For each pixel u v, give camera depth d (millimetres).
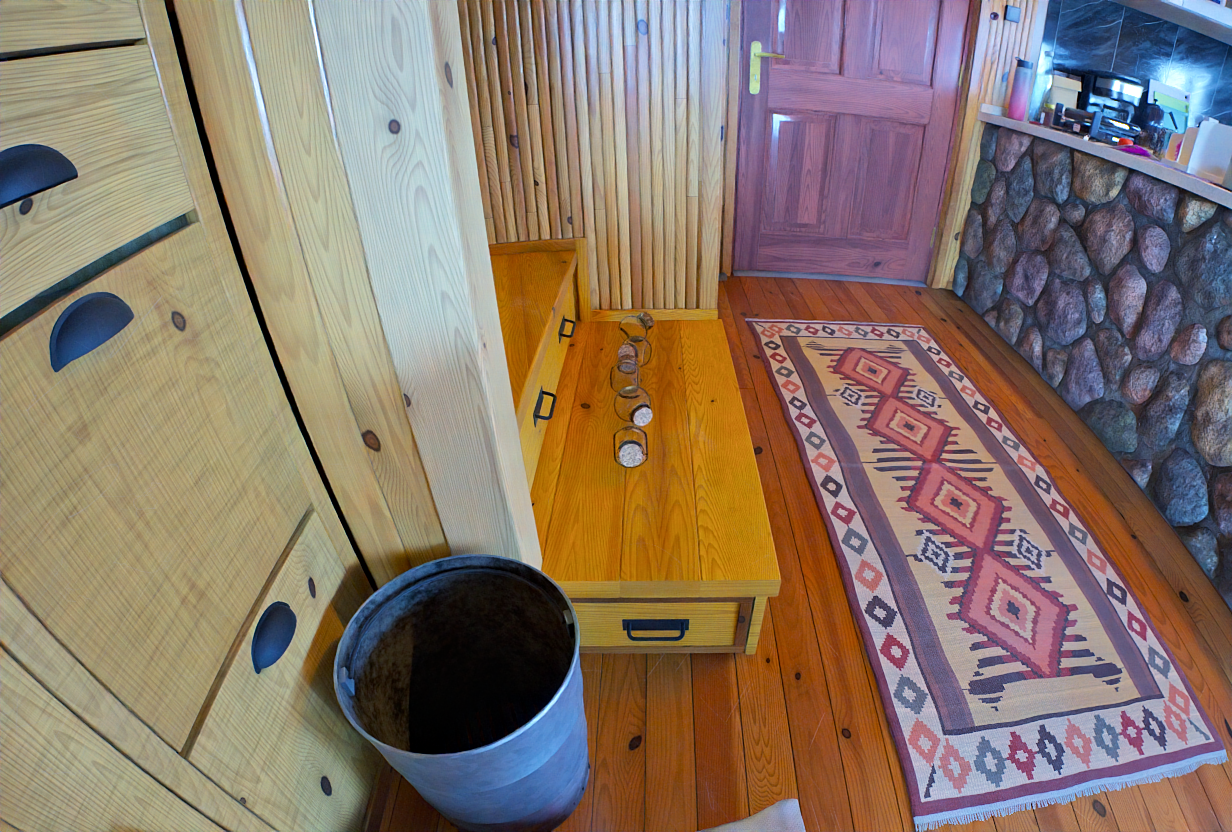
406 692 887
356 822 815
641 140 1372
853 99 2104
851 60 1983
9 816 274
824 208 2488
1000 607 1188
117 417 402
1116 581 1220
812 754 980
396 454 743
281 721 651
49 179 270
